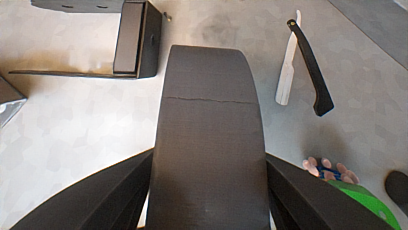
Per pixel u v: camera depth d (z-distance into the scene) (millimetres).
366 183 293
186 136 101
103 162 307
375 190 292
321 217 66
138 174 97
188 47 153
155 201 92
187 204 92
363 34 343
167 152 98
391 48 320
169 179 94
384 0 275
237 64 134
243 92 117
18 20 369
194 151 98
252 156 99
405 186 280
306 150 303
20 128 324
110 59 346
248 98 114
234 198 93
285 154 302
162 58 343
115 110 325
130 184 89
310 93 322
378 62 331
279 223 93
